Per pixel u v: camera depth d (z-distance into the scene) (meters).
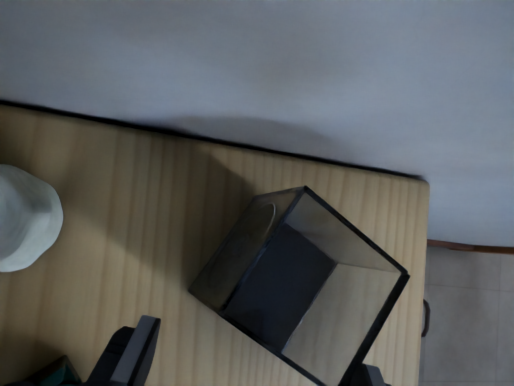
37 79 0.211
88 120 0.264
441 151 0.265
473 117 0.198
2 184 0.158
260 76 0.177
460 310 1.474
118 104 0.239
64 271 0.252
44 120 0.254
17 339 0.241
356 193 0.320
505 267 1.554
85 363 0.252
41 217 0.217
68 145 0.257
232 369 0.280
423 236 0.337
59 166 0.255
